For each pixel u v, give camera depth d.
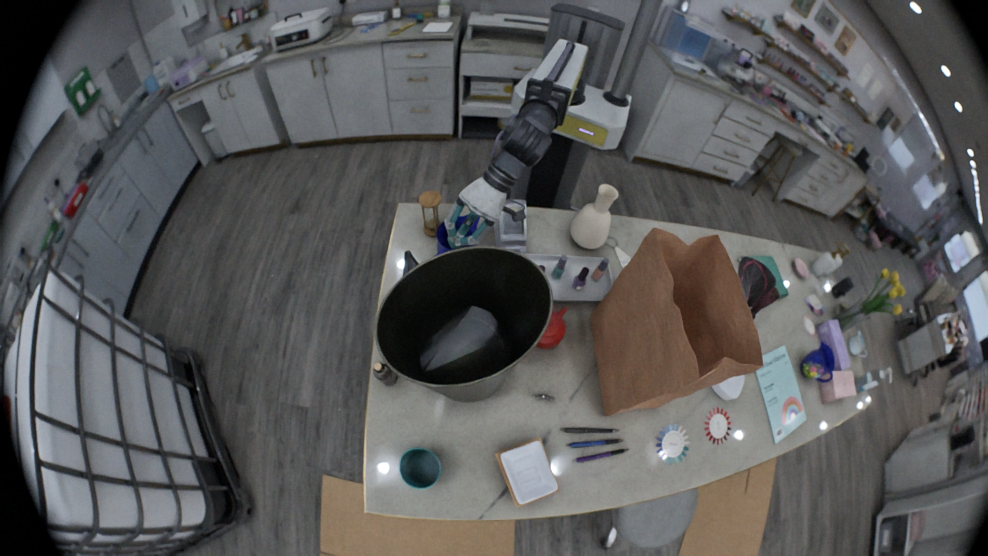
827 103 1.740
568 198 1.440
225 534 0.848
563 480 0.624
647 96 1.962
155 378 0.776
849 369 0.849
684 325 0.644
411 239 0.857
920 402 1.691
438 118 2.002
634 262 0.578
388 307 0.464
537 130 0.528
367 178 1.969
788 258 1.064
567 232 0.933
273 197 1.820
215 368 1.249
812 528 1.133
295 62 1.399
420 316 0.583
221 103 1.463
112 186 0.869
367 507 0.540
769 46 1.540
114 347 0.535
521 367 0.735
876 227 3.336
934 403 1.712
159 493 0.471
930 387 1.844
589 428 0.679
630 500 0.611
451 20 1.589
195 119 1.599
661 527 0.841
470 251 0.515
